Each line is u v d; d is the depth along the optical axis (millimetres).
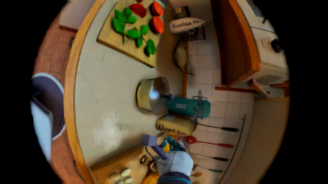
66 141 477
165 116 360
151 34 236
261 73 160
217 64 467
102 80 149
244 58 157
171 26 363
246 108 362
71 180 335
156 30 223
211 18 424
